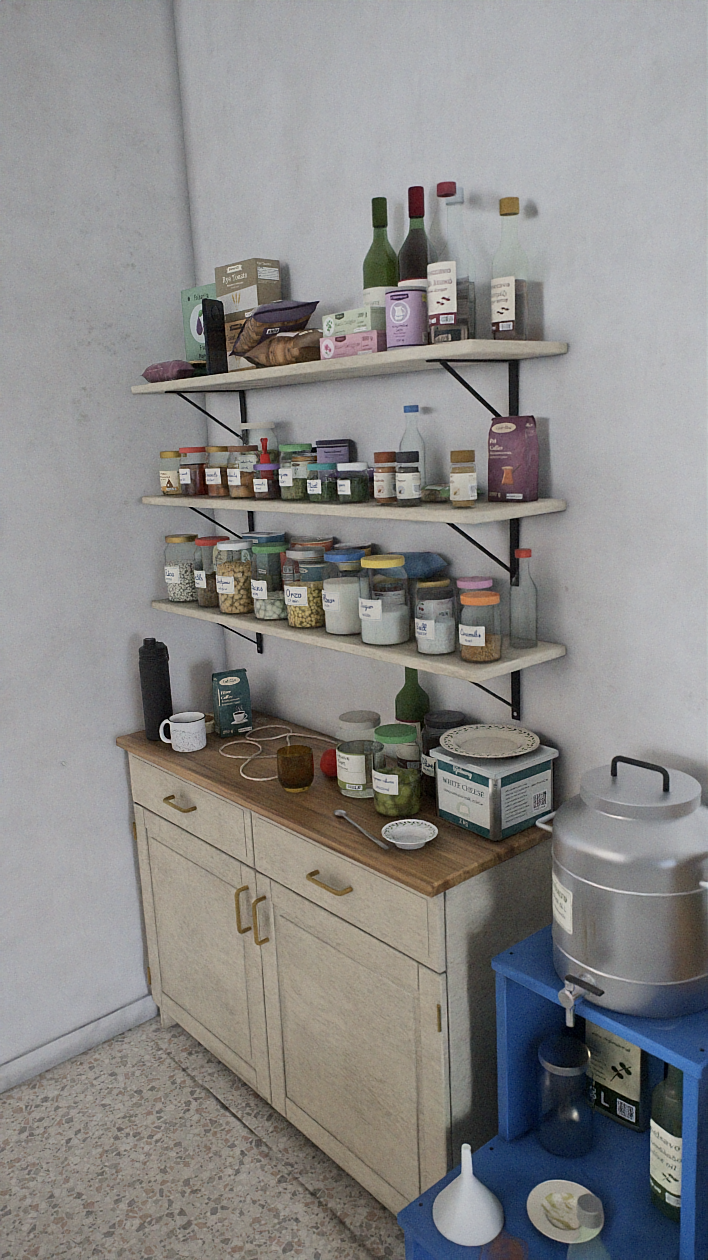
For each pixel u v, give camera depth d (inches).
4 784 90.65
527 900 69.29
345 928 71.57
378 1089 72.11
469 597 63.80
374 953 69.26
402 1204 72.14
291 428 88.87
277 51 81.22
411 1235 57.58
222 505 82.15
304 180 81.43
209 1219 78.03
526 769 67.91
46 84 84.70
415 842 65.97
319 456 81.03
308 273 83.14
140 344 93.71
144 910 99.50
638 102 57.36
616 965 54.34
